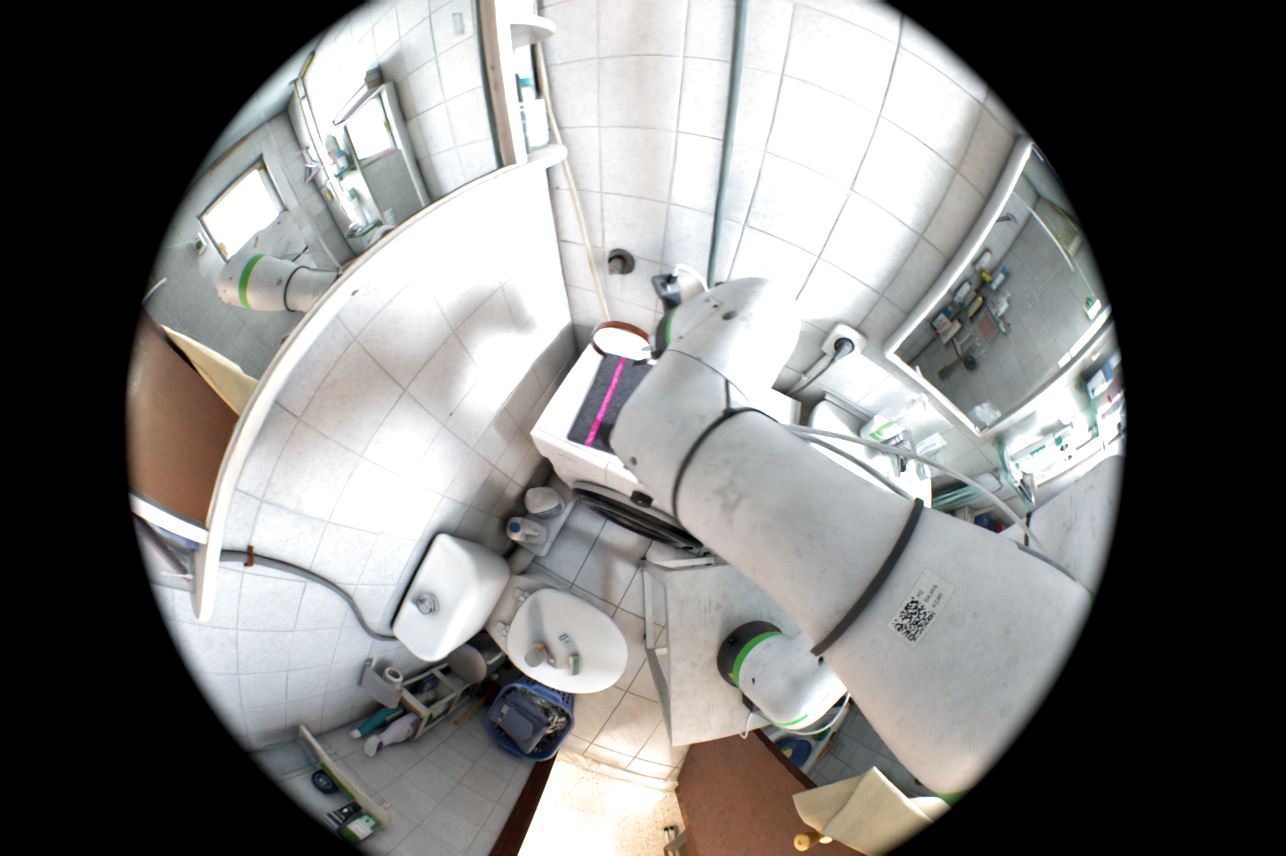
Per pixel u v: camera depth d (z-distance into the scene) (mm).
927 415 459
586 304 803
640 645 1094
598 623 797
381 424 392
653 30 120
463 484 708
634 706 940
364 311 280
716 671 410
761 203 353
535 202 479
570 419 639
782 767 294
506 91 148
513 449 909
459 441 632
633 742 832
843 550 90
